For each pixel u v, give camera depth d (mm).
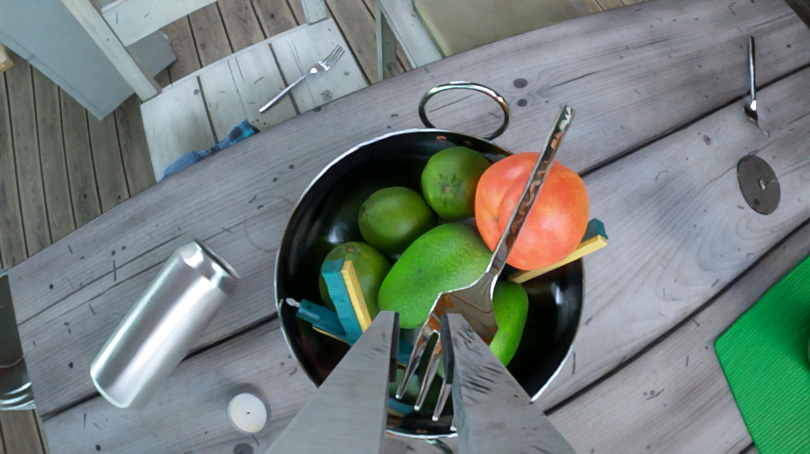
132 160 1232
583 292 329
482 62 468
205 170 429
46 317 385
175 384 378
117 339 325
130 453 358
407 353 362
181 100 779
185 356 397
